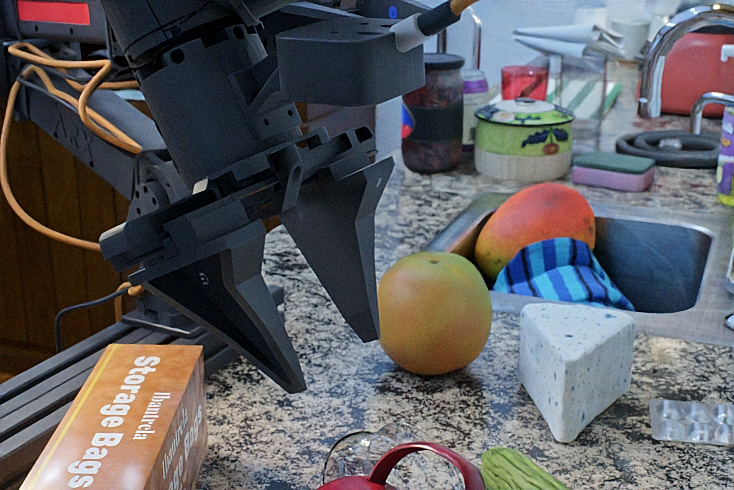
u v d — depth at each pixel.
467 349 0.846
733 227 1.214
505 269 1.199
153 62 0.460
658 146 1.603
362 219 0.492
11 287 2.802
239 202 0.426
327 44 0.391
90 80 0.834
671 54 1.785
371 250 0.496
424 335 0.828
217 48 0.438
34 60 0.872
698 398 0.834
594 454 0.753
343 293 0.500
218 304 0.456
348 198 0.487
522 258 1.186
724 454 0.754
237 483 0.717
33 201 2.682
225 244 0.407
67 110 0.892
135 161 0.807
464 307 0.833
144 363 0.704
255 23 0.462
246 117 0.439
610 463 0.742
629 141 1.595
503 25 2.517
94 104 0.892
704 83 1.762
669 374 0.874
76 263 2.692
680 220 1.254
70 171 2.608
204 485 0.714
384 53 0.393
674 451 0.758
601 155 1.424
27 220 0.853
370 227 0.496
